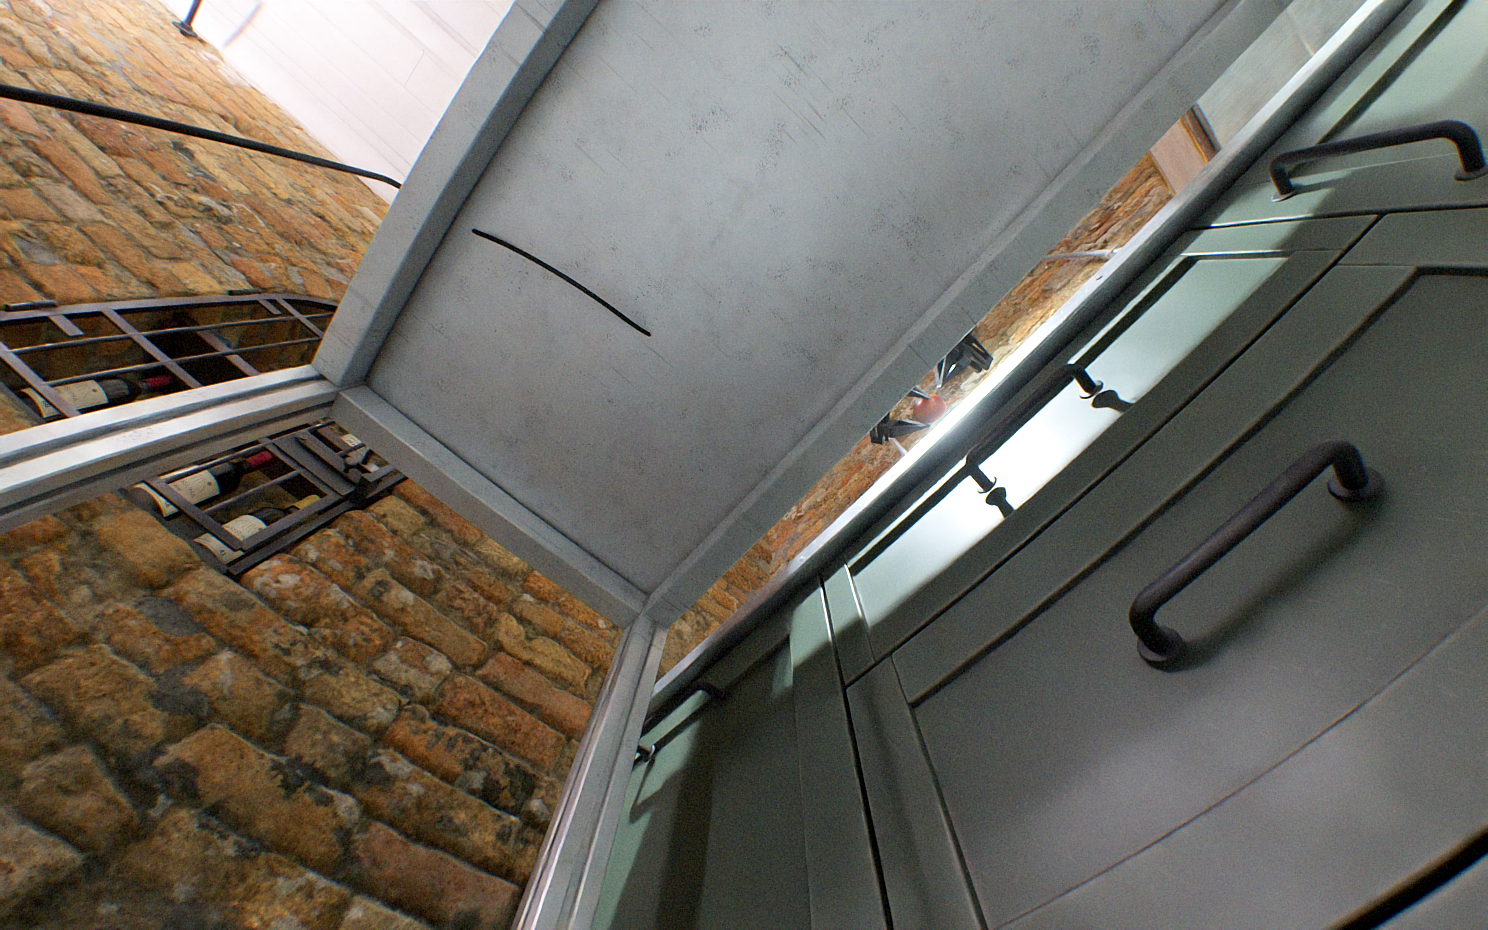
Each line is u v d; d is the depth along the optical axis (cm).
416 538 89.5
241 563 61.3
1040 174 41.4
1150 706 20.7
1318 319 24.8
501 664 83.1
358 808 53.1
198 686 48.7
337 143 175.9
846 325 46.3
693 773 46.8
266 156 135.7
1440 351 18.9
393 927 46.3
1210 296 34.3
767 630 54.1
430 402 48.0
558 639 98.0
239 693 51.5
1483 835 10.0
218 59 151.2
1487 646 12.2
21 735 33.8
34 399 56.4
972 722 27.7
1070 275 165.7
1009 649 29.1
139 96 105.7
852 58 37.8
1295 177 34.1
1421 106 27.0
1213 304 33.5
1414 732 12.6
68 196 71.5
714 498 52.9
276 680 56.0
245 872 41.1
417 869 52.8
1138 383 35.0
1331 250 26.8
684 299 45.1
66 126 79.0
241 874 40.8
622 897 41.0
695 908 33.6
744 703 48.7
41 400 57.3
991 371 167.2
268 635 58.2
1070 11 36.3
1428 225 21.9
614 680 44.9
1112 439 32.7
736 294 45.0
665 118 39.3
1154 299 39.6
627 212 42.0
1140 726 20.5
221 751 46.1
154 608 49.9
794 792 34.8
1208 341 31.0
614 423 49.4
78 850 32.6
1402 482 17.6
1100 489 30.8
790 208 42.3
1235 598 20.7
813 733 36.8
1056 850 19.7
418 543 89.1
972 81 38.5
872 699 34.5
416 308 44.5
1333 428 21.4
